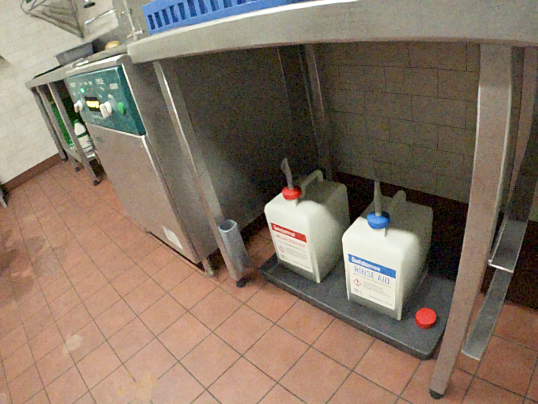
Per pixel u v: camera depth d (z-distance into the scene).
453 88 0.997
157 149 0.982
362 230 0.910
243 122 1.200
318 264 1.107
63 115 2.056
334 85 1.333
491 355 0.763
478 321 0.632
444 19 0.302
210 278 1.292
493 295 0.673
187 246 1.152
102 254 1.579
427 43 0.979
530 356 0.716
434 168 1.203
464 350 0.588
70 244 1.724
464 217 1.204
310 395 0.815
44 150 2.992
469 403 0.676
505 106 0.327
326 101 1.323
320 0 0.394
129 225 1.762
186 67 0.983
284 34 0.459
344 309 1.031
